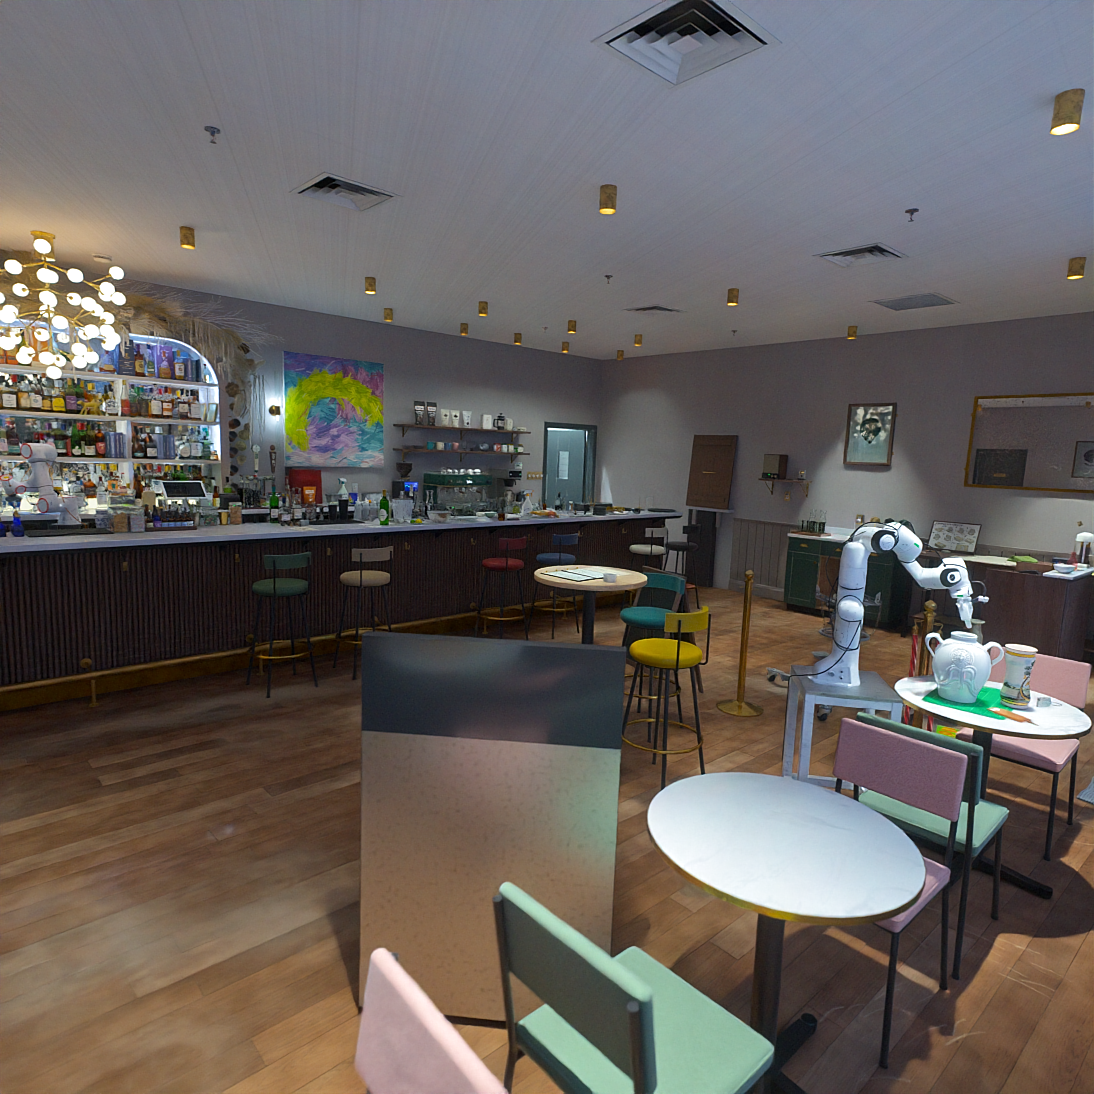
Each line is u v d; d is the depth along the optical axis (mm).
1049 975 2530
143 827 3229
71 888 2793
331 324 7906
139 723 4377
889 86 2715
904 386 7661
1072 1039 2260
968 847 2461
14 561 4446
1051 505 6776
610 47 2500
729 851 1827
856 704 3058
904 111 2902
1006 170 3453
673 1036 1609
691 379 9660
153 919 2626
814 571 8006
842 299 6246
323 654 5902
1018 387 6909
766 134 3131
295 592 4906
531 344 9523
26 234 5266
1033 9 2257
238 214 4533
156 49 2665
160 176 3944
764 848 1849
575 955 1364
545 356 10051
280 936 2553
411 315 7751
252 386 7423
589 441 10933
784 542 8801
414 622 6191
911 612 7756
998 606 5020
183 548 5075
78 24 2538
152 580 4976
